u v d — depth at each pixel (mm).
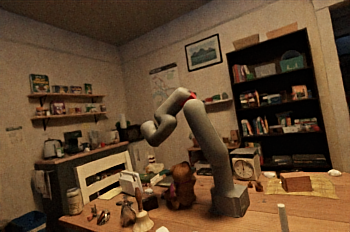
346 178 835
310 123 1905
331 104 1948
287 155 2123
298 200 719
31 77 2133
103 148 2323
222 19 2485
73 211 892
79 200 915
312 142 2014
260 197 789
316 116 1972
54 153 2032
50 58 2434
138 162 2738
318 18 1948
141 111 3332
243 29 2355
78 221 832
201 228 641
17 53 2128
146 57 3199
